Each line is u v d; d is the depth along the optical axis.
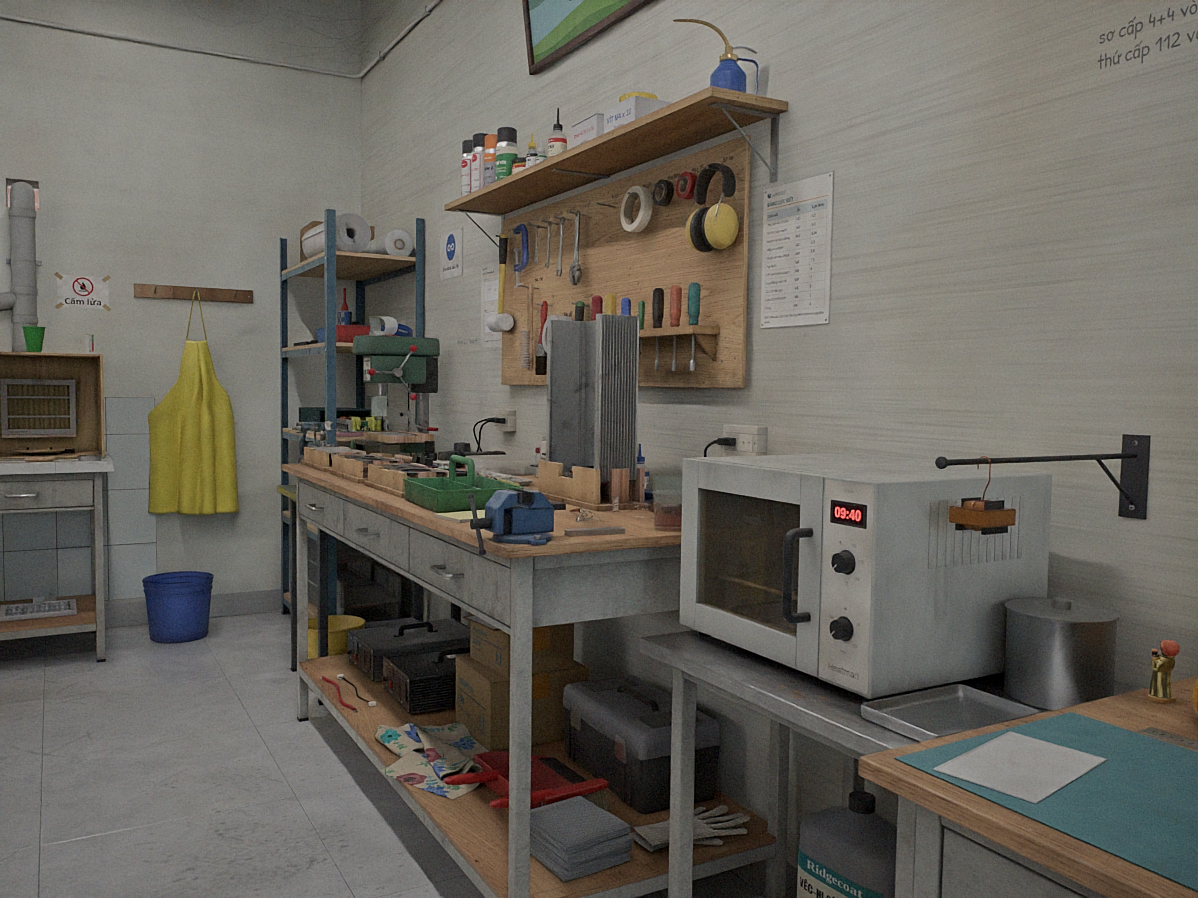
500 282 3.135
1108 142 1.405
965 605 1.329
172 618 4.071
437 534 1.986
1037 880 0.837
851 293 1.861
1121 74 1.386
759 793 2.133
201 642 4.111
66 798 2.561
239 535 4.584
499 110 3.292
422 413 3.691
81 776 2.704
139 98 4.261
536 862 1.850
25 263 3.991
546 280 2.937
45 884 2.123
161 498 4.364
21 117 4.048
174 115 4.334
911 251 1.729
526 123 3.108
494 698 2.394
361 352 3.533
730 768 2.224
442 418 3.827
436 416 3.887
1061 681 1.257
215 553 4.536
